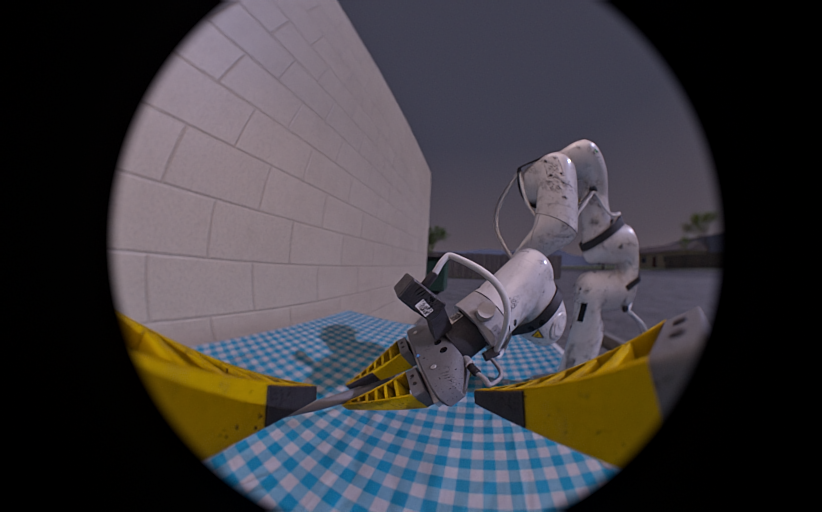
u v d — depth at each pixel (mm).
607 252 195
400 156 1918
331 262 956
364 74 941
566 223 184
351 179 1097
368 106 1126
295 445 88
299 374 285
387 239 1714
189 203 190
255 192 449
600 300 189
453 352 138
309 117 624
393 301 1883
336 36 498
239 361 210
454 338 156
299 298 696
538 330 163
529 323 170
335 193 958
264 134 416
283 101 437
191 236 206
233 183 343
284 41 257
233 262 368
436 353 148
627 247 162
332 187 925
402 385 139
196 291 209
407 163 2165
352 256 1167
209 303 249
